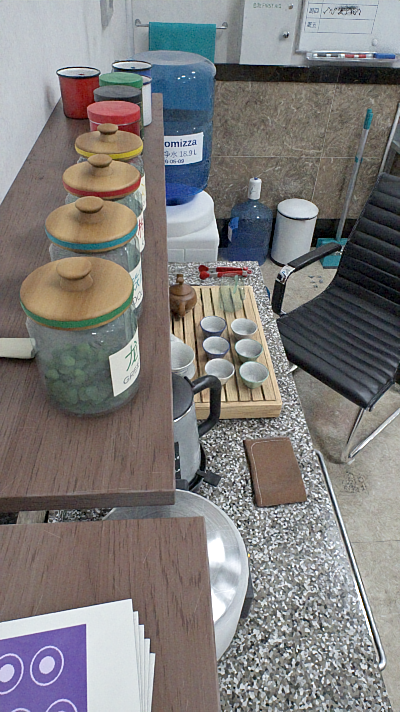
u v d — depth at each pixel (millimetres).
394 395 2229
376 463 1939
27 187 719
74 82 925
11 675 248
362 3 2336
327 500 910
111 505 350
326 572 808
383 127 2741
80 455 361
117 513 688
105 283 346
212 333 1131
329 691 681
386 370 1708
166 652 265
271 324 1311
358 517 1757
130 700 242
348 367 1713
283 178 2909
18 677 247
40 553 304
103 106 694
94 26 1712
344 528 921
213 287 1344
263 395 1088
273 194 2975
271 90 2571
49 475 347
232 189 2935
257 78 2518
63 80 930
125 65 1041
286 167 2864
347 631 740
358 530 1718
